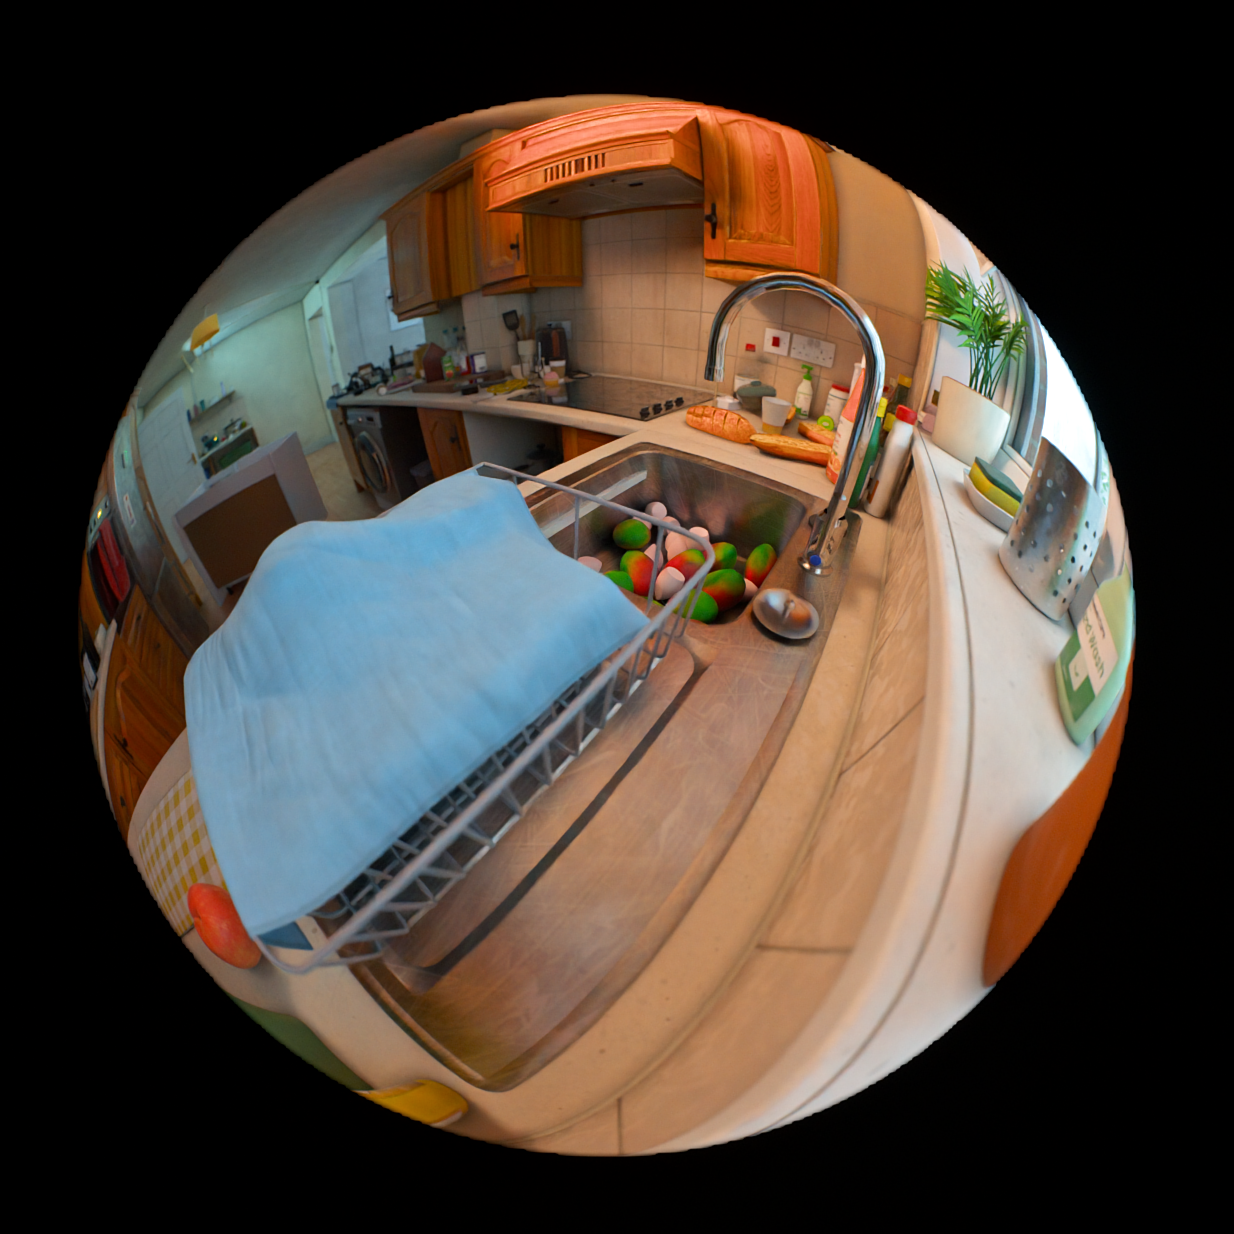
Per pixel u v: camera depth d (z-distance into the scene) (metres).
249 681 0.201
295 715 0.200
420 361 1.926
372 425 1.787
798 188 0.356
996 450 0.363
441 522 0.306
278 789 0.164
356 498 2.727
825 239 0.477
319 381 3.594
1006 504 0.237
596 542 0.743
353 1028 0.111
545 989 0.167
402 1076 0.086
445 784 0.199
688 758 0.287
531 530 0.373
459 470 1.538
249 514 1.636
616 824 0.252
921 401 0.507
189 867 0.146
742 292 0.292
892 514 0.572
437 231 1.007
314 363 3.392
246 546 1.746
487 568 0.307
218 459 2.896
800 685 0.330
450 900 0.212
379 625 0.244
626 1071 0.121
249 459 1.724
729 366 1.113
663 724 0.310
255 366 2.671
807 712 0.314
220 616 1.745
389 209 0.870
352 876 0.148
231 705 0.191
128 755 0.335
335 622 0.228
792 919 0.166
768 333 0.942
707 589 0.607
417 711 0.210
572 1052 0.133
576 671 0.269
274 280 1.331
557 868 0.229
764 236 0.536
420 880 0.219
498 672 0.233
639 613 0.297
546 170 0.512
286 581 0.213
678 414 0.958
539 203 0.688
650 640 0.383
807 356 0.916
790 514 0.630
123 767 0.273
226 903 0.121
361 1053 0.091
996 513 0.245
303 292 2.296
